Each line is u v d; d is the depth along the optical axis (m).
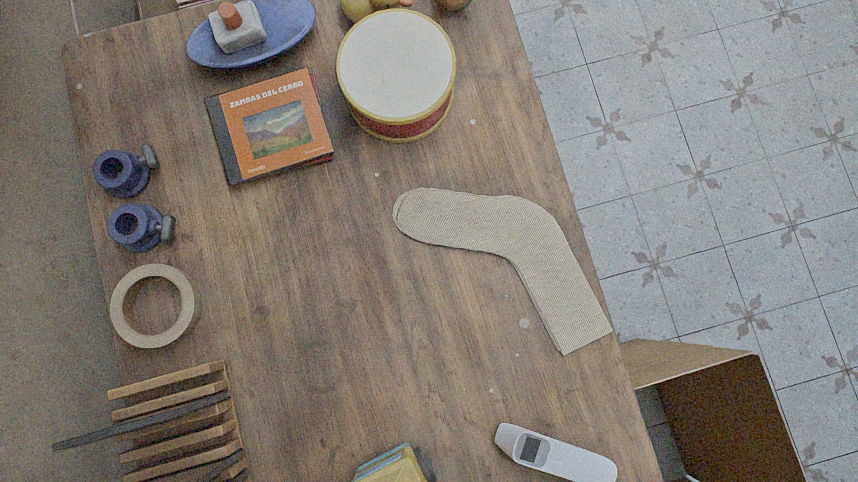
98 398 0.706
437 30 0.648
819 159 1.491
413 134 0.693
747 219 1.468
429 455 0.655
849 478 1.372
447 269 0.688
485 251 0.686
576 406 0.663
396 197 0.701
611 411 0.662
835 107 1.513
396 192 0.702
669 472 1.374
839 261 1.451
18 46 0.740
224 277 0.686
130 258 0.690
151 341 0.652
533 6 1.557
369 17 0.651
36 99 0.747
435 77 0.640
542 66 1.531
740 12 1.554
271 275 0.687
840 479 1.371
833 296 1.438
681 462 1.378
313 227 0.696
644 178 1.484
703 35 1.544
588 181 1.483
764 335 1.423
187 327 0.656
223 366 0.658
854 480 1.371
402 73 0.640
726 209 1.472
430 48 0.645
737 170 1.487
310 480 0.651
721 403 1.083
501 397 0.665
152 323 0.678
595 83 1.524
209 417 0.652
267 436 0.659
